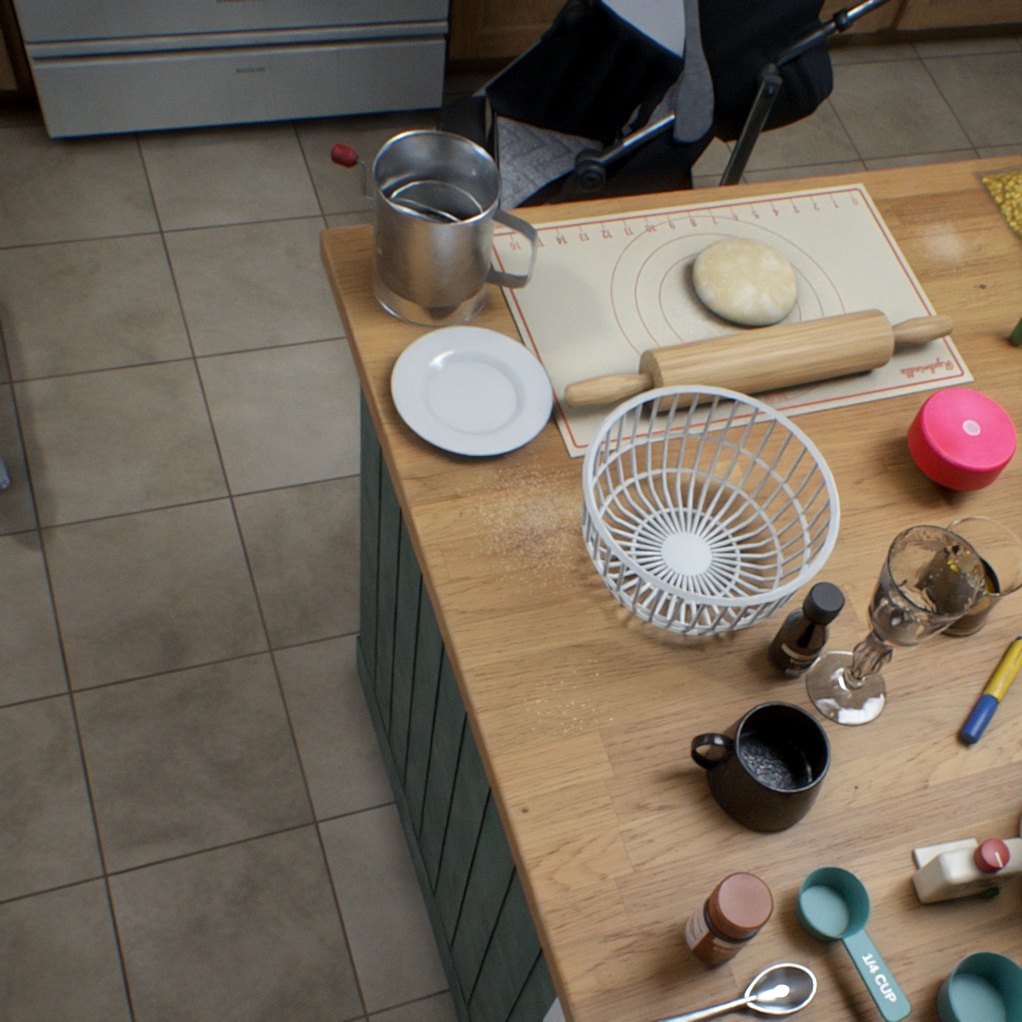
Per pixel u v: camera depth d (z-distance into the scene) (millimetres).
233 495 2150
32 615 1984
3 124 2412
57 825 1848
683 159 1917
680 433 1156
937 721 1140
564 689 1080
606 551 1036
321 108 2479
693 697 1102
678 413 1237
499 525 1141
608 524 1165
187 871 1855
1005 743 1144
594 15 2059
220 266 2363
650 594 1127
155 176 2429
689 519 1171
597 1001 967
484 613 1098
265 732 1973
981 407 1224
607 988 973
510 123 2159
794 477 1233
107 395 2190
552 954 980
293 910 1860
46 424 2141
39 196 2353
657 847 1033
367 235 1264
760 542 1175
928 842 1083
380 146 2580
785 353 1225
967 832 1095
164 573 2061
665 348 1197
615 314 1278
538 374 1209
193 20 2230
